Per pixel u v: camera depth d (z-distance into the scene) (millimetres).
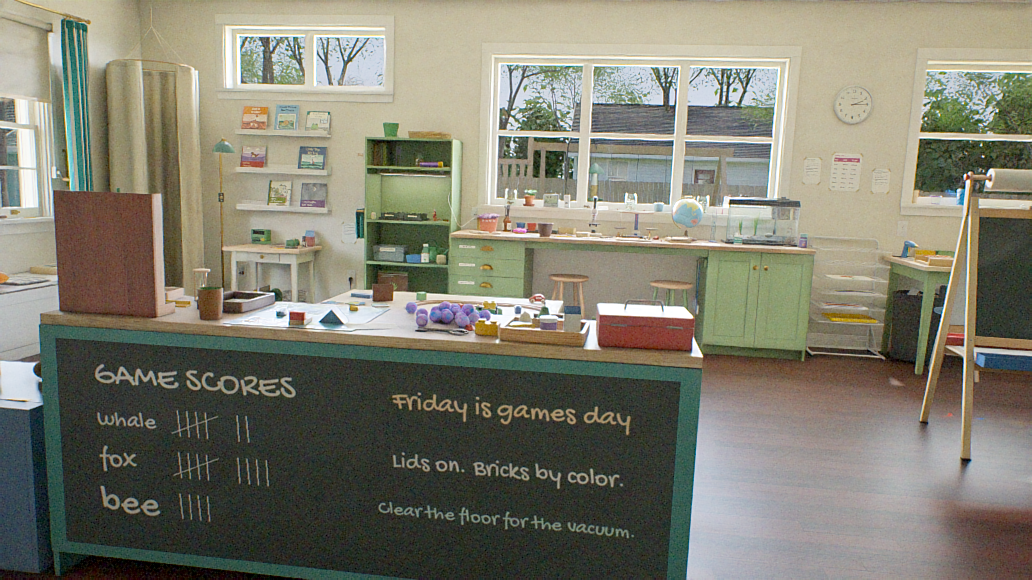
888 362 5337
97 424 2059
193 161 5892
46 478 2170
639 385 1834
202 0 6099
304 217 6241
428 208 6074
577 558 1921
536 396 1874
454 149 5672
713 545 2487
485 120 5905
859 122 5540
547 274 6026
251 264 6254
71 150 5250
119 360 2022
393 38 5913
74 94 5259
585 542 1911
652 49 5653
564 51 5744
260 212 6289
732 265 5235
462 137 5964
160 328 1998
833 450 3456
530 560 1939
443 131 5978
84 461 2082
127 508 2084
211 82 6187
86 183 5419
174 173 6202
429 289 6170
